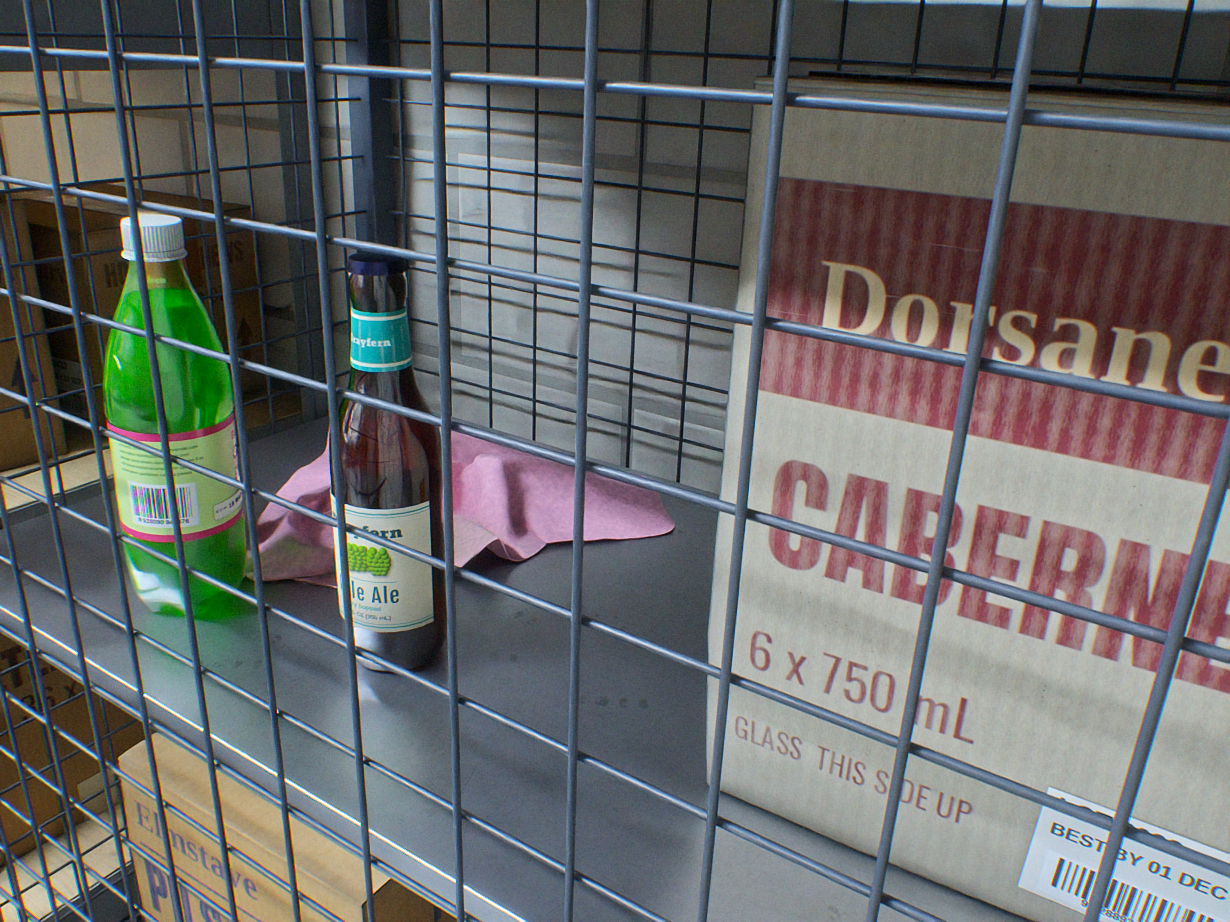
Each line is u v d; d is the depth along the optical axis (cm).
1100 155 32.2
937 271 35.9
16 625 61.5
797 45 71.6
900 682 41.9
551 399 94.3
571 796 33.1
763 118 37.5
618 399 90.1
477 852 45.0
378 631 55.8
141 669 56.7
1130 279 32.8
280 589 65.4
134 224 37.2
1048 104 32.6
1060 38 62.4
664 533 74.5
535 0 82.4
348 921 65.6
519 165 88.2
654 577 68.7
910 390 37.8
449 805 37.7
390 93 92.3
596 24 24.3
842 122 36.0
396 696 55.4
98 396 96.9
